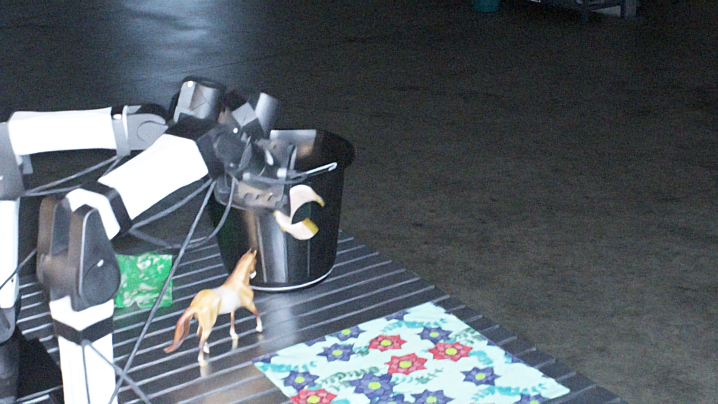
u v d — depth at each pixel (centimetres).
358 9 947.9
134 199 131.5
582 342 373.2
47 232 128.2
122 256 219.9
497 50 784.4
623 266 430.0
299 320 201.8
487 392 175.5
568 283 417.3
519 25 862.2
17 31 910.0
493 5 910.5
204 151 137.6
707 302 398.1
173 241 239.7
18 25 934.2
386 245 458.0
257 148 147.5
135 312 207.7
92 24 926.9
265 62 774.8
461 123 618.8
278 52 803.0
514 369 182.1
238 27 893.5
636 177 525.2
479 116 630.6
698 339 372.3
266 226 204.2
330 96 683.0
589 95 664.2
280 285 211.2
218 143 138.7
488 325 197.4
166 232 480.3
